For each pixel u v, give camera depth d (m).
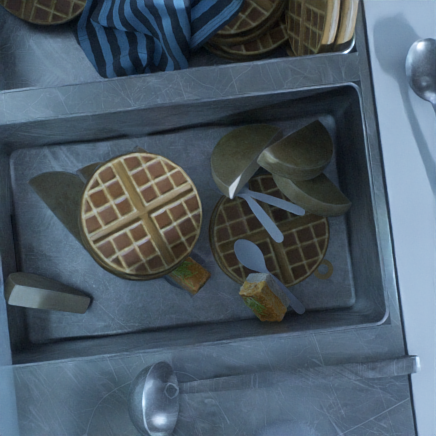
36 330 0.924
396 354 0.753
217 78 0.764
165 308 0.925
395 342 0.754
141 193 0.835
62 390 0.753
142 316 0.924
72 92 0.764
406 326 0.754
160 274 0.854
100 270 0.927
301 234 0.891
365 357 0.753
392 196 0.759
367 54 0.775
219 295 0.925
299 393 0.752
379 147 0.771
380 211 0.758
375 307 0.807
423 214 0.758
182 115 0.833
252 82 0.764
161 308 0.925
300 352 0.753
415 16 0.766
